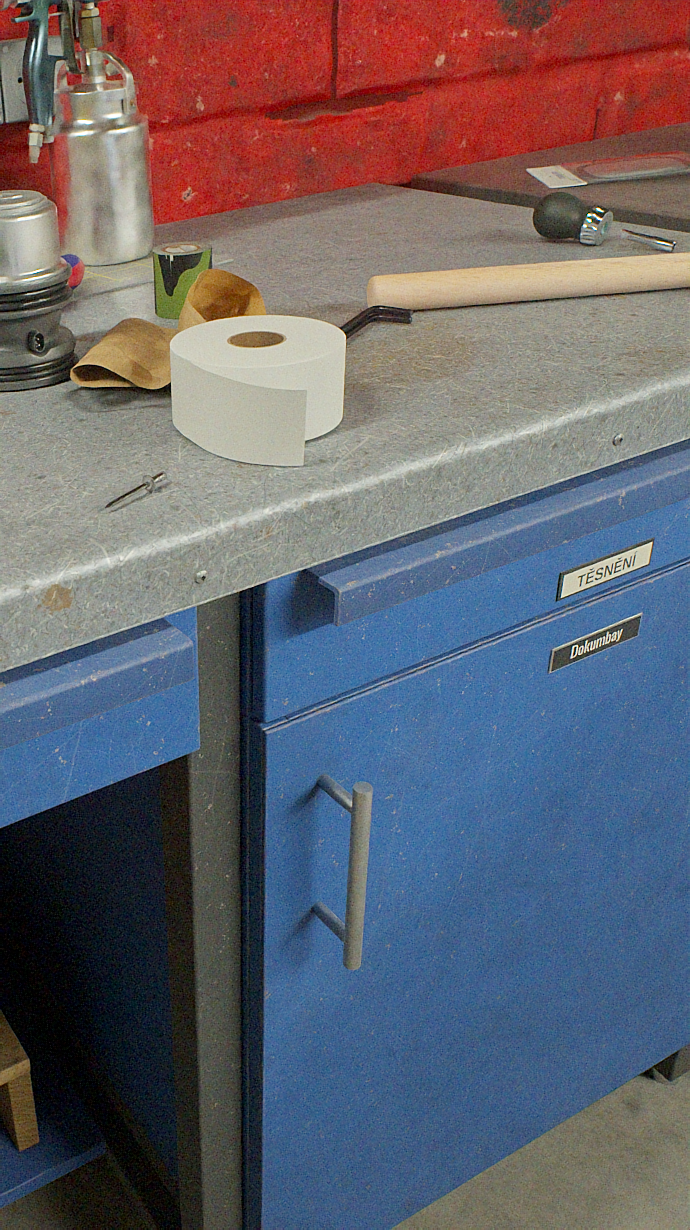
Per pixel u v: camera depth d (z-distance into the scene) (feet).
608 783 2.927
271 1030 2.683
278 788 2.330
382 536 2.104
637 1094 4.185
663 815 3.133
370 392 2.383
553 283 2.789
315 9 4.098
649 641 2.741
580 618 2.571
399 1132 3.187
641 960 3.446
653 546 2.591
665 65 4.985
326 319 2.872
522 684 2.573
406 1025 2.961
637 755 2.936
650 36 4.869
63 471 2.146
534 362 2.457
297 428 2.008
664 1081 4.201
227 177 4.232
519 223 3.606
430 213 3.847
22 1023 4.130
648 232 3.361
